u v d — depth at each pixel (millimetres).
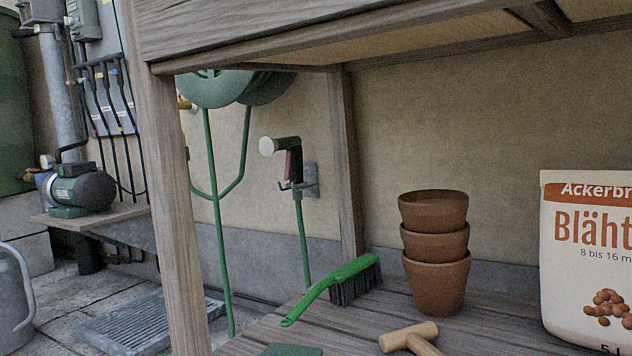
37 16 1693
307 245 1208
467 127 902
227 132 1343
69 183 1456
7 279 1264
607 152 764
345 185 1041
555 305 651
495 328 723
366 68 979
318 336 749
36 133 2188
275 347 669
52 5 1738
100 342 1221
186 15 506
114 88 1630
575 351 640
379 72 1001
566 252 625
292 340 744
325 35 413
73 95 1891
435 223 729
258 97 1157
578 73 770
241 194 1353
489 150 884
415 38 634
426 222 733
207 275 1510
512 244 888
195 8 495
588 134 777
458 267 738
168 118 612
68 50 1850
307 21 412
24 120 1888
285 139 1072
